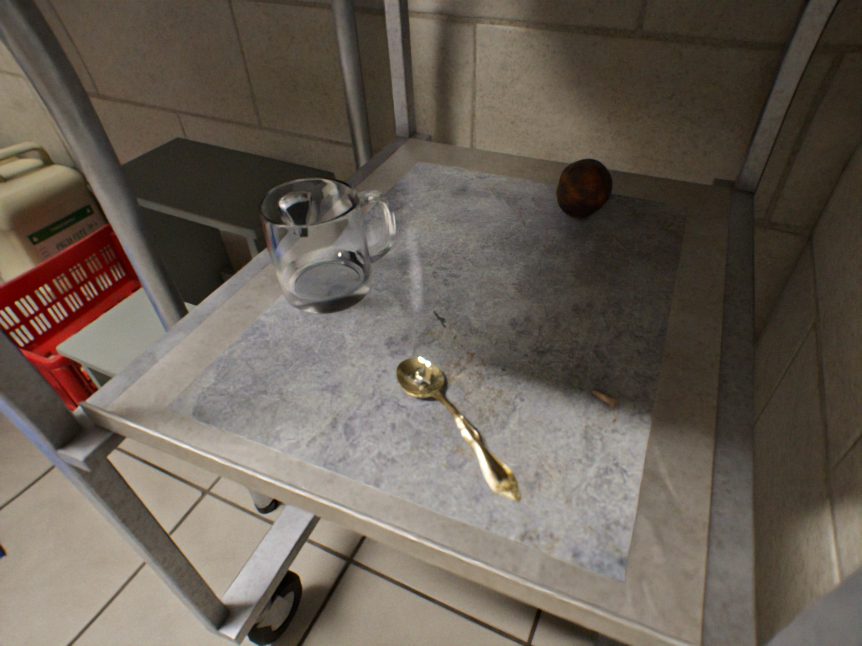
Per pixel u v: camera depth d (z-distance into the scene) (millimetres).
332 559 854
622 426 395
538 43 728
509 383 428
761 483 627
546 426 396
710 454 377
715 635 294
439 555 313
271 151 1060
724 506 350
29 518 918
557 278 530
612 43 691
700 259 550
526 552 327
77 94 459
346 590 818
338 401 417
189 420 407
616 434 390
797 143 674
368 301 508
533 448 382
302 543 740
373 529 327
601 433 390
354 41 784
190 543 877
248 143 1073
